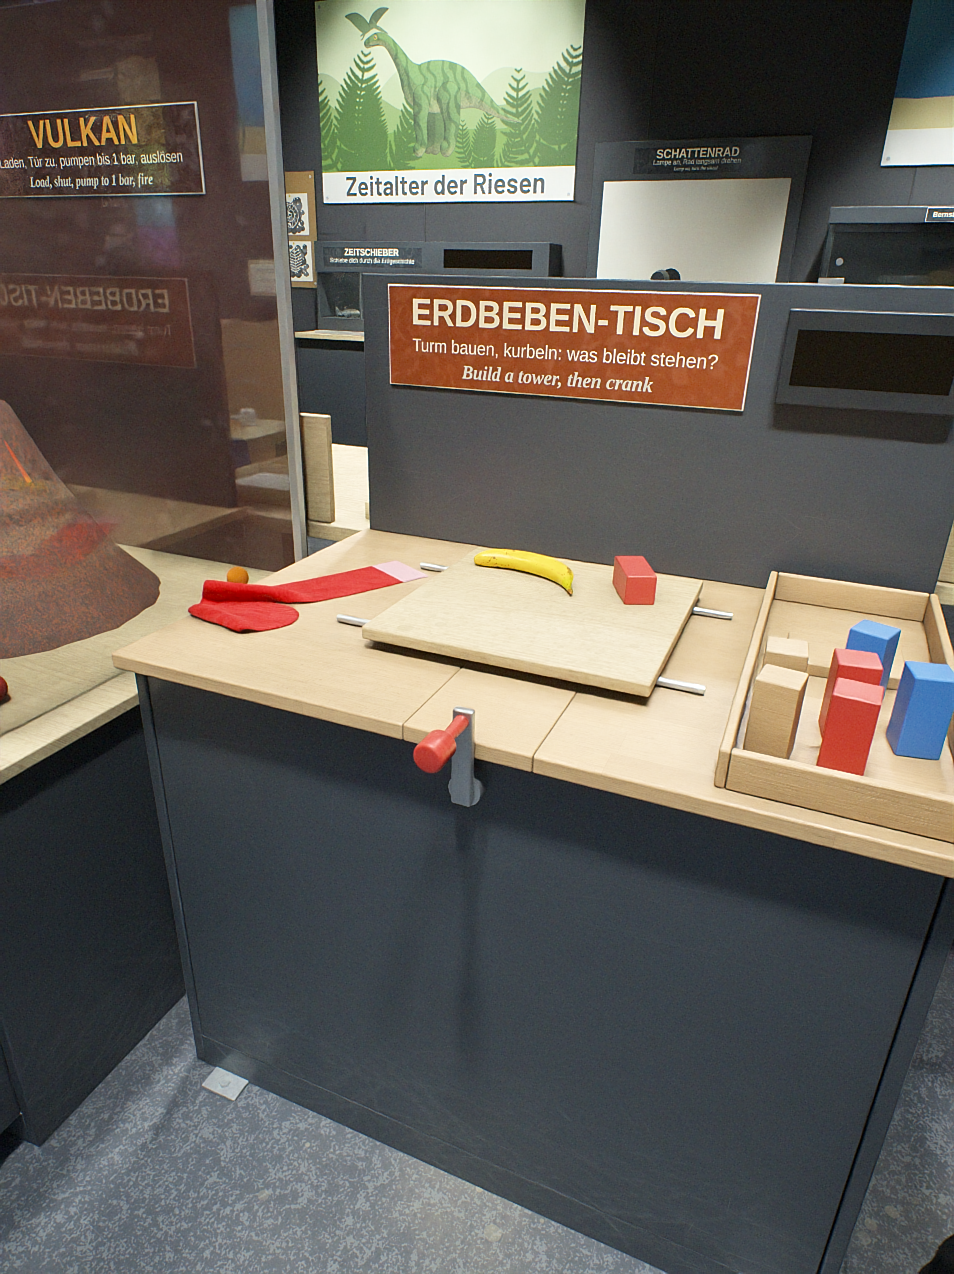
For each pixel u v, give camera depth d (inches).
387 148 173.29
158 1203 41.61
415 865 35.94
